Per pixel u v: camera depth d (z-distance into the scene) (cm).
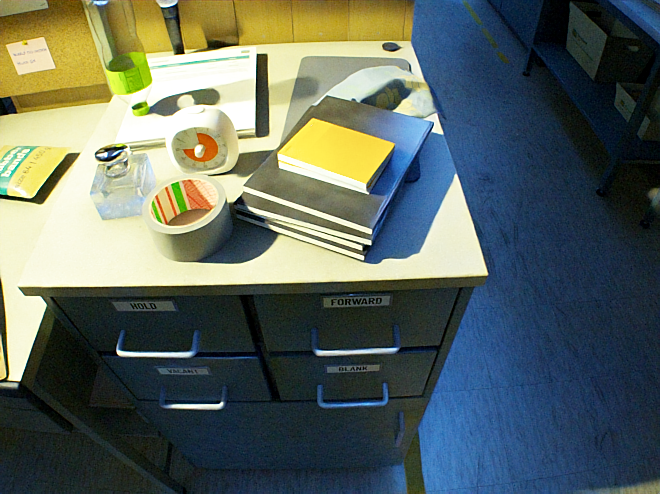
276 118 71.9
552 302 161.5
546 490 118.1
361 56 85.8
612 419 130.8
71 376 74.2
